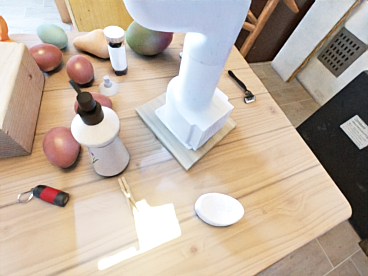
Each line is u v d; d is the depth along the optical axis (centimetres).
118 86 45.6
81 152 35.3
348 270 106.5
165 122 41.0
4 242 26.3
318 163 45.0
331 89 170.4
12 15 168.8
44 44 40.8
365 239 116.1
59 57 43.2
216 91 39.1
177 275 28.1
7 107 28.3
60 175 32.5
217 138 42.0
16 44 34.8
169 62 54.6
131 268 27.5
